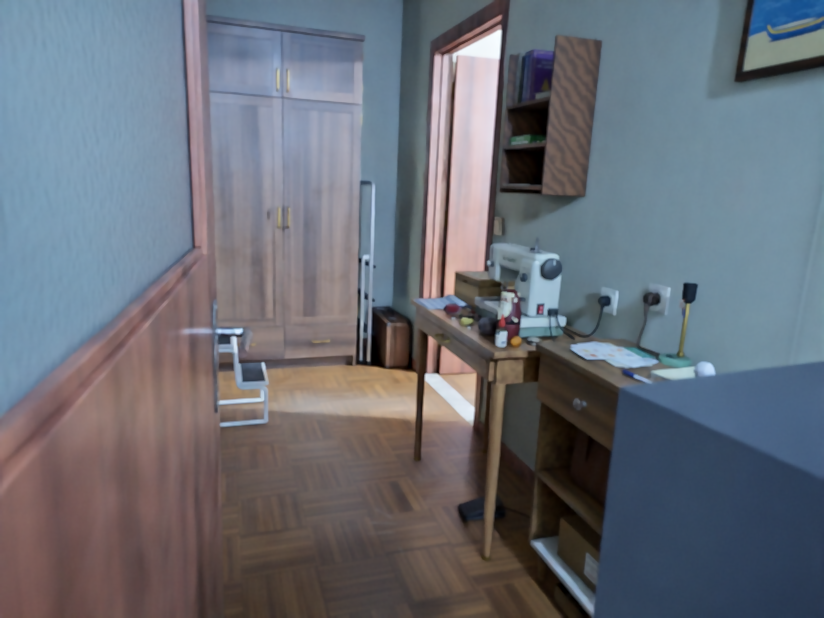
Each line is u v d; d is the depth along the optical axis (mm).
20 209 268
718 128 1548
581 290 2143
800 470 195
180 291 595
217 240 3579
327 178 3700
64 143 325
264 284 3723
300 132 3591
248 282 3690
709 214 1581
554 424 1842
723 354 1549
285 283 3759
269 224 3652
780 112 1381
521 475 2601
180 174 719
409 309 4117
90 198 369
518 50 2546
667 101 1718
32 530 235
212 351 890
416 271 3947
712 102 1565
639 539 262
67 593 275
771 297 1412
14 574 220
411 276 4054
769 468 205
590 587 1690
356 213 3801
